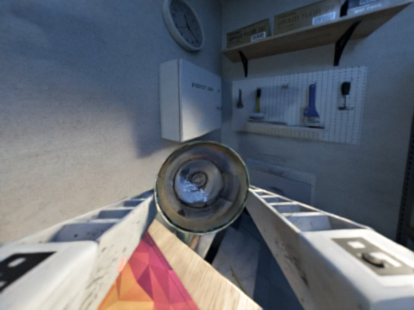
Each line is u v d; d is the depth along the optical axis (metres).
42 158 0.275
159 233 0.305
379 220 0.661
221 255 0.627
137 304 0.195
